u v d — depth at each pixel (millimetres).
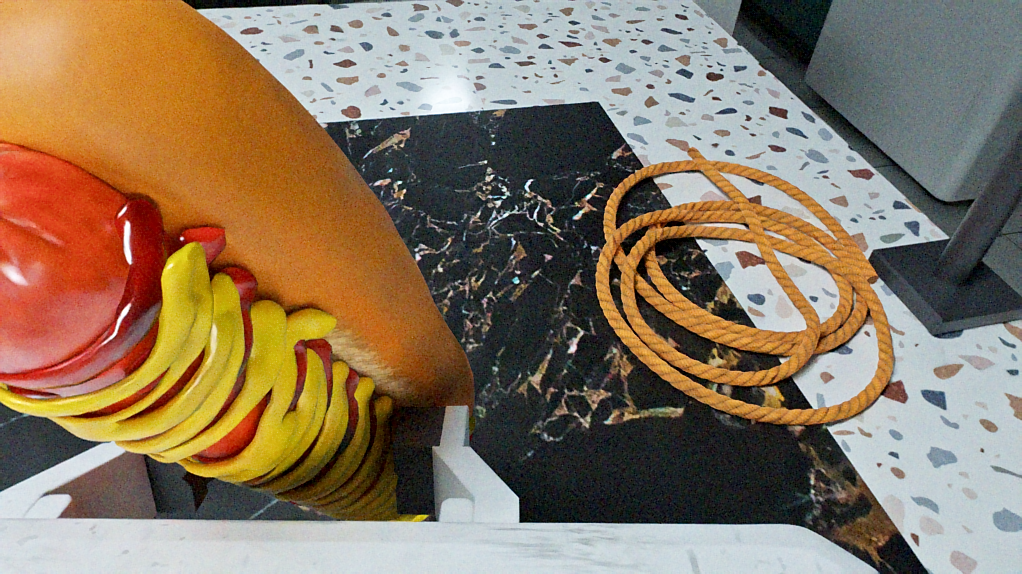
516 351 359
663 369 348
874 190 489
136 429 94
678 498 305
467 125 508
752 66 612
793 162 507
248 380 105
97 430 93
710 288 403
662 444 325
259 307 105
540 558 109
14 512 128
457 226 426
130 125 82
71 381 83
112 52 81
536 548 111
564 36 629
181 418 96
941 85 1672
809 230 443
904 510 311
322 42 588
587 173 476
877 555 293
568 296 390
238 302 99
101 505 143
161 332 87
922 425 346
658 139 517
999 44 1521
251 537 112
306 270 109
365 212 122
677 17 676
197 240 91
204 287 91
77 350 82
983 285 406
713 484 311
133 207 82
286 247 103
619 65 596
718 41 644
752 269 420
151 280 84
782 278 407
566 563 108
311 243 107
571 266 408
